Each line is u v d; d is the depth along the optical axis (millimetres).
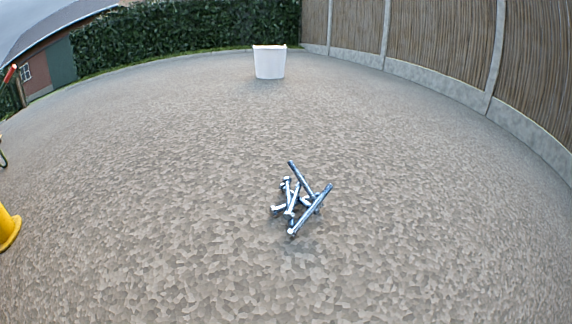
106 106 1347
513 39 695
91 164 633
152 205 473
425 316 231
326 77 1843
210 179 561
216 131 816
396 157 652
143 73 2951
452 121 1052
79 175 573
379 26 2590
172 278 320
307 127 840
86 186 524
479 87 1349
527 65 652
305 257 364
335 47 3994
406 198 482
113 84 2432
